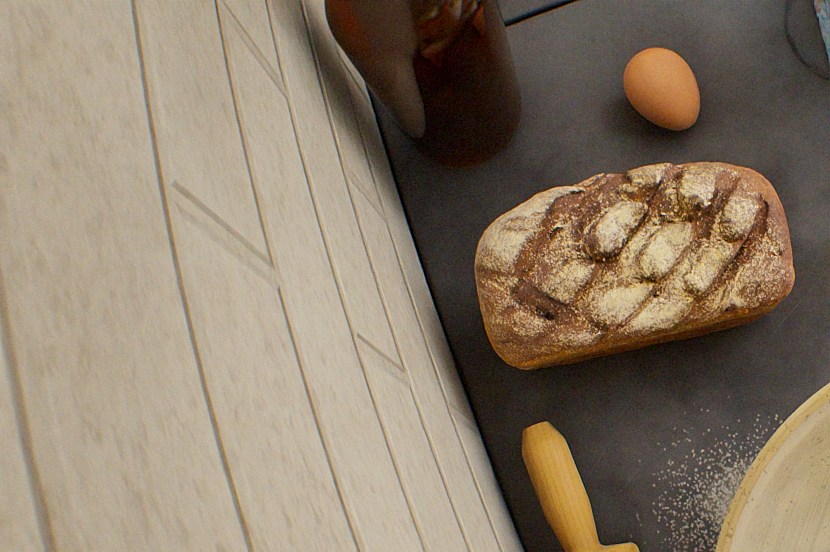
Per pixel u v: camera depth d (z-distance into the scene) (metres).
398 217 0.568
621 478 0.566
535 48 0.621
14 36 0.149
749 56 0.622
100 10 0.192
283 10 0.414
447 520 0.395
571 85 0.615
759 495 0.457
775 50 0.623
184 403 0.183
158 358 0.177
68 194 0.155
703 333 0.571
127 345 0.164
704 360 0.581
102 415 0.145
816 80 0.619
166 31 0.237
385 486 0.321
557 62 0.619
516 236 0.491
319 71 0.462
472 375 0.577
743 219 0.494
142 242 0.185
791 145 0.609
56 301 0.140
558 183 0.602
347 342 0.342
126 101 0.196
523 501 0.563
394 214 0.557
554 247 0.492
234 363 0.221
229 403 0.209
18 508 0.111
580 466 0.567
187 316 0.200
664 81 0.571
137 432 0.157
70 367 0.139
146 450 0.158
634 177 0.495
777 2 0.631
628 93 0.584
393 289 0.471
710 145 0.608
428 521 0.362
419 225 0.595
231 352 0.221
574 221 0.494
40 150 0.148
